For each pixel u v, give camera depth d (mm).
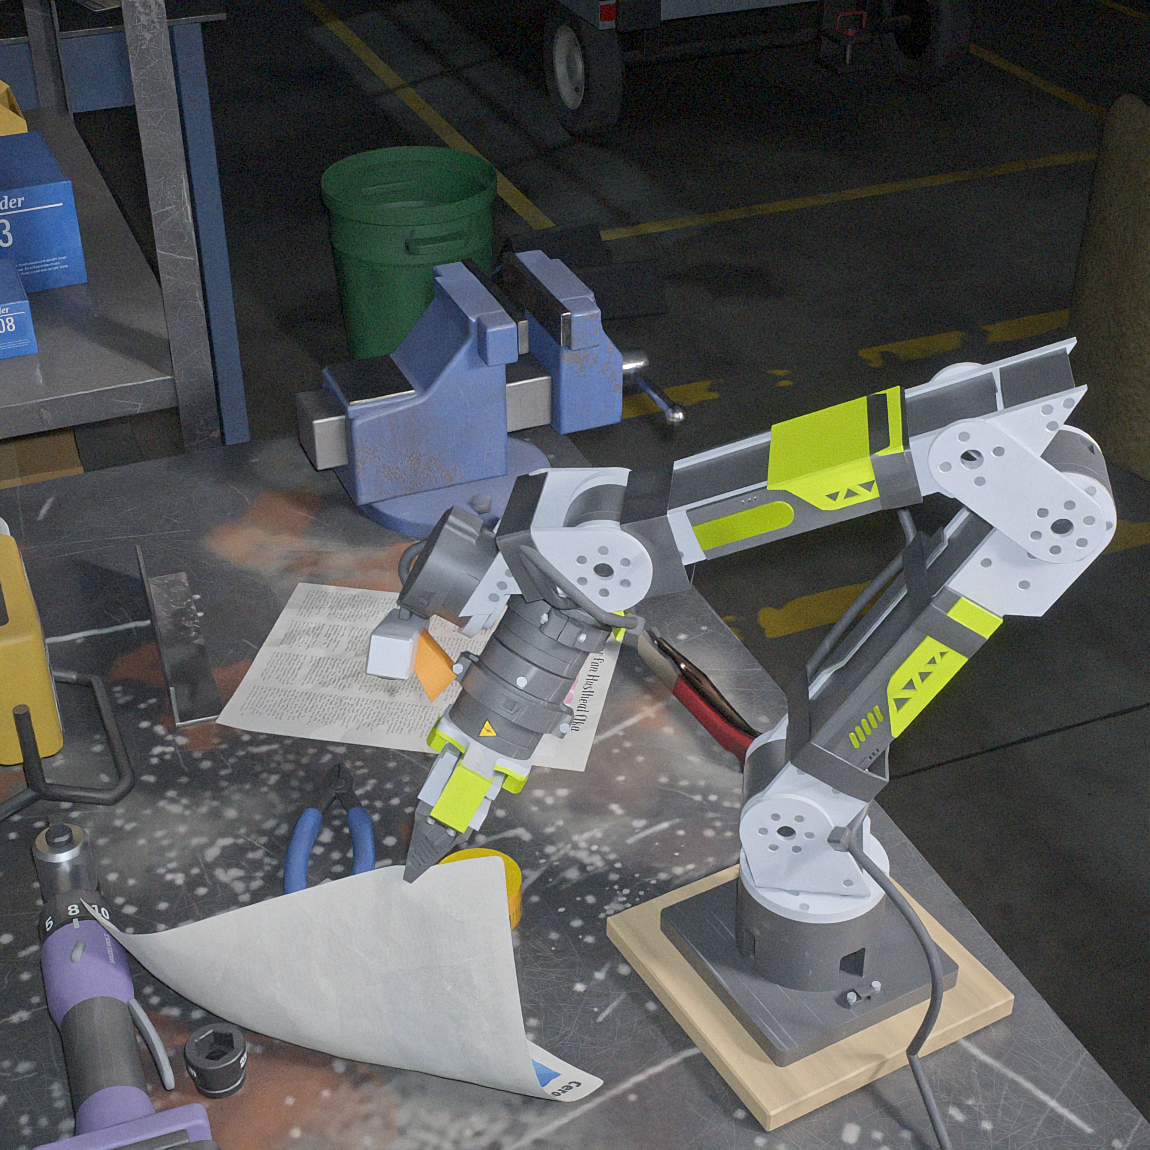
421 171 3720
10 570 1312
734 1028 1124
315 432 1598
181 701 1435
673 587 994
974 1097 1101
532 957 1202
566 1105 1098
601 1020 1155
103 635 1520
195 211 3262
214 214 3274
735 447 1002
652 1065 1124
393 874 1083
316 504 1698
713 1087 1109
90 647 1505
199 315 1767
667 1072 1119
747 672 1469
